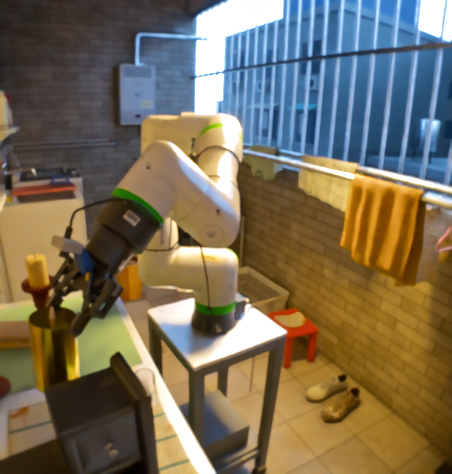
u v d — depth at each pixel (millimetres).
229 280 1072
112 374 475
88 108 3226
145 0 3120
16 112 2935
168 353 2190
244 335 1111
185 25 3378
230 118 990
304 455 1495
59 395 427
